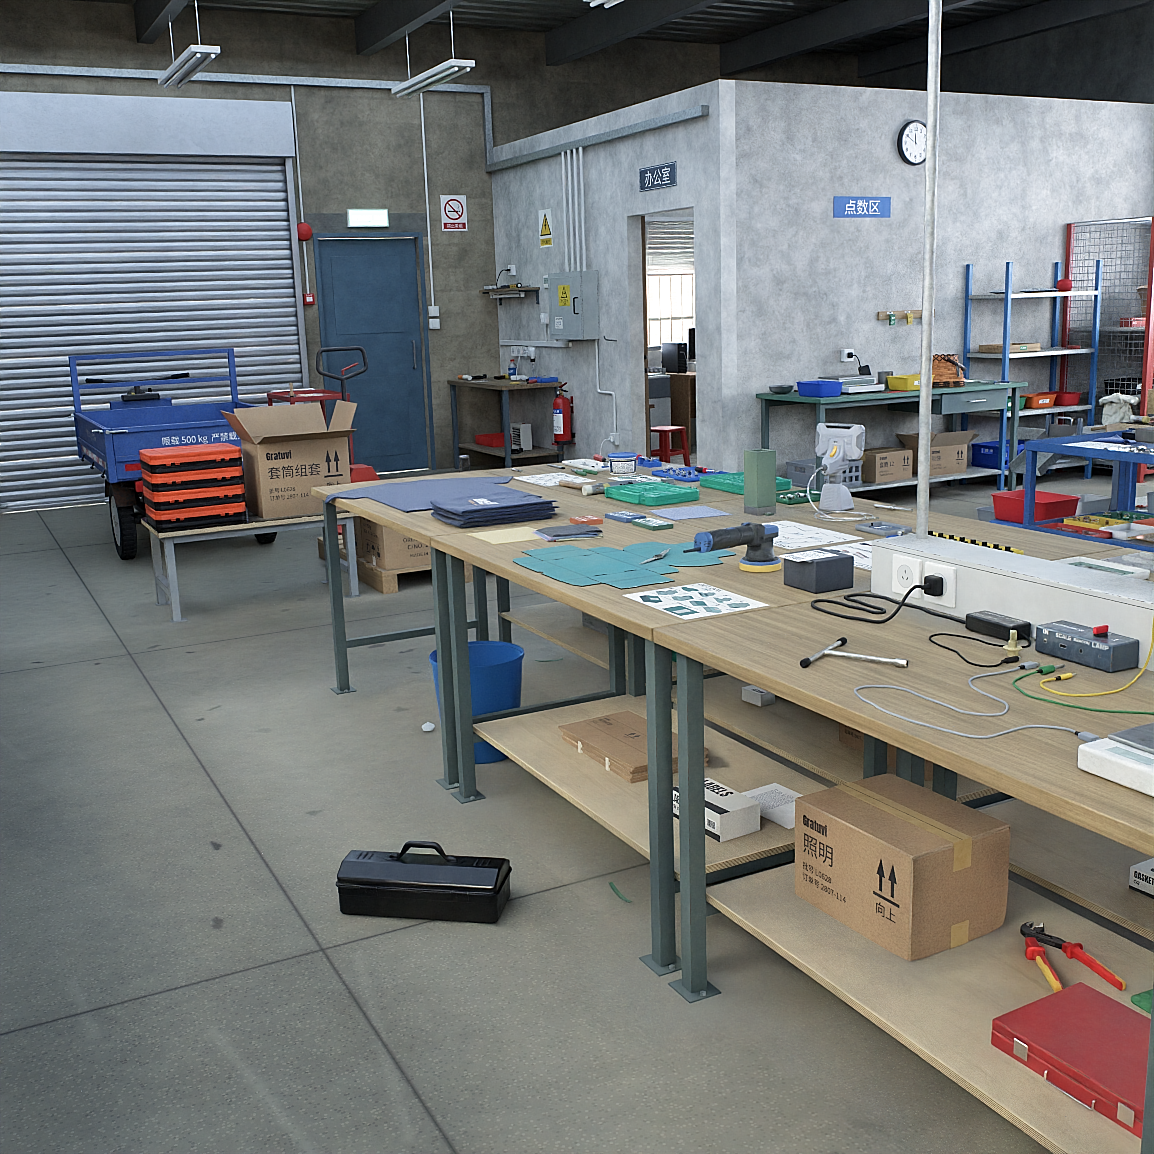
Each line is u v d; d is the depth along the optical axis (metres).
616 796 3.202
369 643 4.908
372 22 9.984
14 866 3.426
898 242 8.817
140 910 3.147
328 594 6.564
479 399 11.470
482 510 3.783
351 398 10.977
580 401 10.190
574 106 11.383
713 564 3.135
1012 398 8.723
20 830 3.667
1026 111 9.139
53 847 3.541
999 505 5.444
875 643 2.392
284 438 6.137
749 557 3.058
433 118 10.809
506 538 3.588
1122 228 9.756
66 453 9.877
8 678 5.231
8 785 4.025
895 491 9.212
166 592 6.157
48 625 6.113
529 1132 2.253
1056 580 2.329
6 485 9.711
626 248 9.227
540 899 3.132
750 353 8.414
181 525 6.084
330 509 4.734
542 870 3.292
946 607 2.587
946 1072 2.044
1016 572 2.407
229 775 4.046
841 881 2.497
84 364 9.832
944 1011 2.197
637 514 3.829
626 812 3.100
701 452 8.684
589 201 9.628
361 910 3.067
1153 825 1.549
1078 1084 1.939
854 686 2.137
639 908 3.068
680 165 8.453
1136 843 1.548
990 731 1.897
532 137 10.339
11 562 7.741
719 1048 2.485
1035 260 9.438
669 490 4.188
